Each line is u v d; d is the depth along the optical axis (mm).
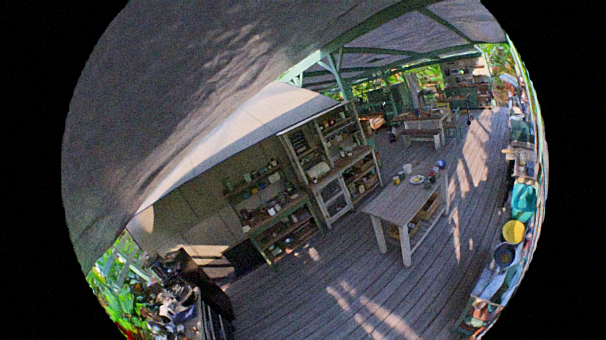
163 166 1579
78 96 93
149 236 2217
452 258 1686
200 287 1844
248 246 2996
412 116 4572
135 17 103
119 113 243
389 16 1837
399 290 1714
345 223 3197
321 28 863
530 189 789
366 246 2536
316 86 8104
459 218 2105
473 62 4289
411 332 1212
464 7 1248
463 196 2390
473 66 4288
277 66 1424
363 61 4873
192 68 360
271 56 826
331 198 3112
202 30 252
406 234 1738
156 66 244
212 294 2008
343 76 6981
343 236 2927
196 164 2709
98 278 1499
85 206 285
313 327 1708
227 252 2844
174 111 476
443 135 3866
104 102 178
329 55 3135
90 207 334
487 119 3971
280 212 2636
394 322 1404
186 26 211
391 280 1879
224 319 1862
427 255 1923
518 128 1344
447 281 1502
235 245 2894
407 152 4524
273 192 3098
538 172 679
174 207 2389
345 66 5199
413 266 1897
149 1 98
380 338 1309
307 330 1692
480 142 3292
